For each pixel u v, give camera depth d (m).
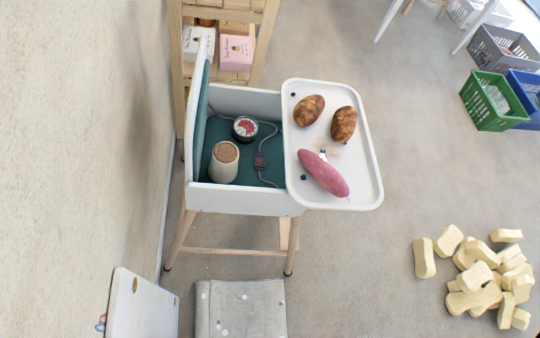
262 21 0.978
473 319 1.235
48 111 0.292
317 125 0.867
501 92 2.148
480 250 1.309
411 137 1.829
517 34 2.505
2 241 0.216
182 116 1.379
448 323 1.214
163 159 1.187
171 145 1.397
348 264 1.312
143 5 0.671
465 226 1.524
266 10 0.944
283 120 0.835
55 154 0.311
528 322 1.152
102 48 0.436
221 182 0.842
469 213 1.577
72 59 0.339
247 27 1.354
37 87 0.267
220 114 1.016
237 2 0.954
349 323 1.165
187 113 0.561
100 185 0.465
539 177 1.839
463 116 2.040
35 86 0.263
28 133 0.256
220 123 0.983
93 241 0.437
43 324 0.273
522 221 1.604
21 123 0.244
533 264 1.445
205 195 0.746
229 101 0.959
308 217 1.411
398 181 1.621
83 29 0.362
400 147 1.765
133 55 0.622
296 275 1.248
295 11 2.402
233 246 1.274
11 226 0.230
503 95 2.129
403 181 1.626
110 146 0.509
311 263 1.288
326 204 0.709
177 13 0.935
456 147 1.851
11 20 0.217
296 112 0.829
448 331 1.192
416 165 1.708
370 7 2.668
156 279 1.068
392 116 1.904
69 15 0.319
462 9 2.717
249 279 1.207
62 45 0.310
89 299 0.415
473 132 1.964
